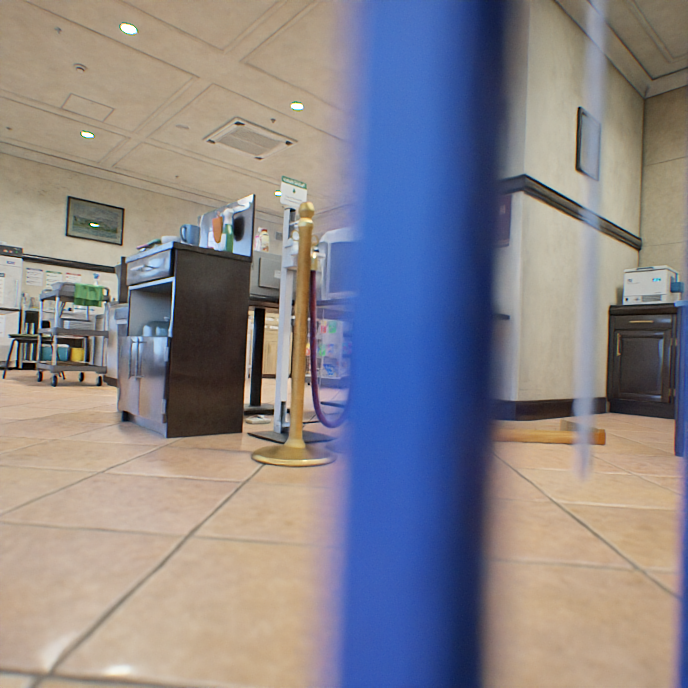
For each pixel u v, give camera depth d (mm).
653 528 1210
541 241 3540
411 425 85
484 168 90
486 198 91
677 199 4635
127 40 4532
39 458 1644
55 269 7524
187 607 738
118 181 8099
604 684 603
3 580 795
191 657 619
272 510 1213
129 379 2436
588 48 4020
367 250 95
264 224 9984
